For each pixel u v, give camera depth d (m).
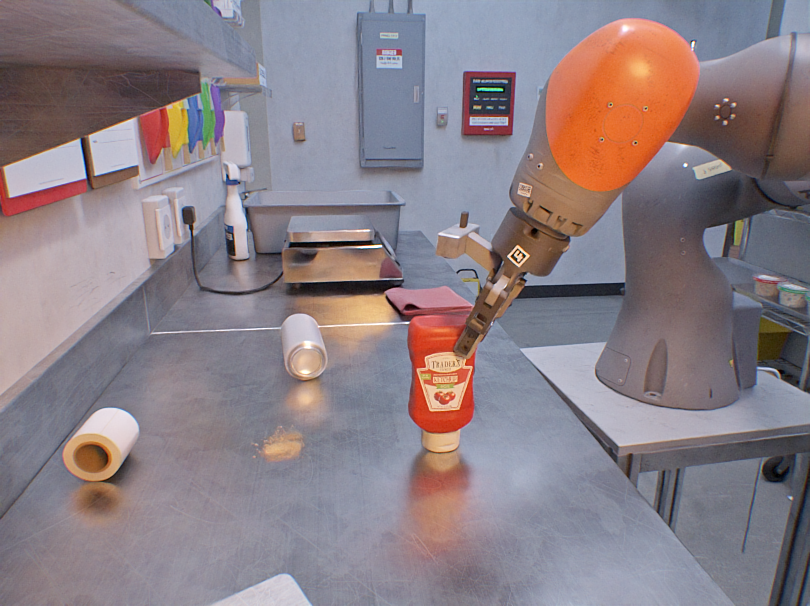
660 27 0.519
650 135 0.538
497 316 0.650
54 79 0.499
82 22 0.243
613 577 0.534
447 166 4.049
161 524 0.599
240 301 1.316
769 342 2.714
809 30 2.615
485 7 3.781
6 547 0.567
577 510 0.624
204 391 0.887
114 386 0.901
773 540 1.907
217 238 1.832
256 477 0.677
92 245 0.920
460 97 3.925
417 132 3.844
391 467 0.698
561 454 0.727
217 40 0.376
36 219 0.748
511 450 0.735
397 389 0.897
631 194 0.941
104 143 0.918
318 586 0.521
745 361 1.028
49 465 0.699
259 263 1.655
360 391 0.890
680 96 0.523
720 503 2.086
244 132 2.027
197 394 0.877
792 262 2.749
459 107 3.943
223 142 1.917
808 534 0.994
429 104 3.911
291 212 1.729
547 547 0.570
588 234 4.339
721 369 0.965
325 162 3.930
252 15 3.616
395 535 0.585
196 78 0.514
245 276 1.521
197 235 1.556
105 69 0.498
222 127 1.847
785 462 2.180
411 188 4.060
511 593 0.515
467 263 4.278
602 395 1.006
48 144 0.513
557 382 1.054
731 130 0.581
